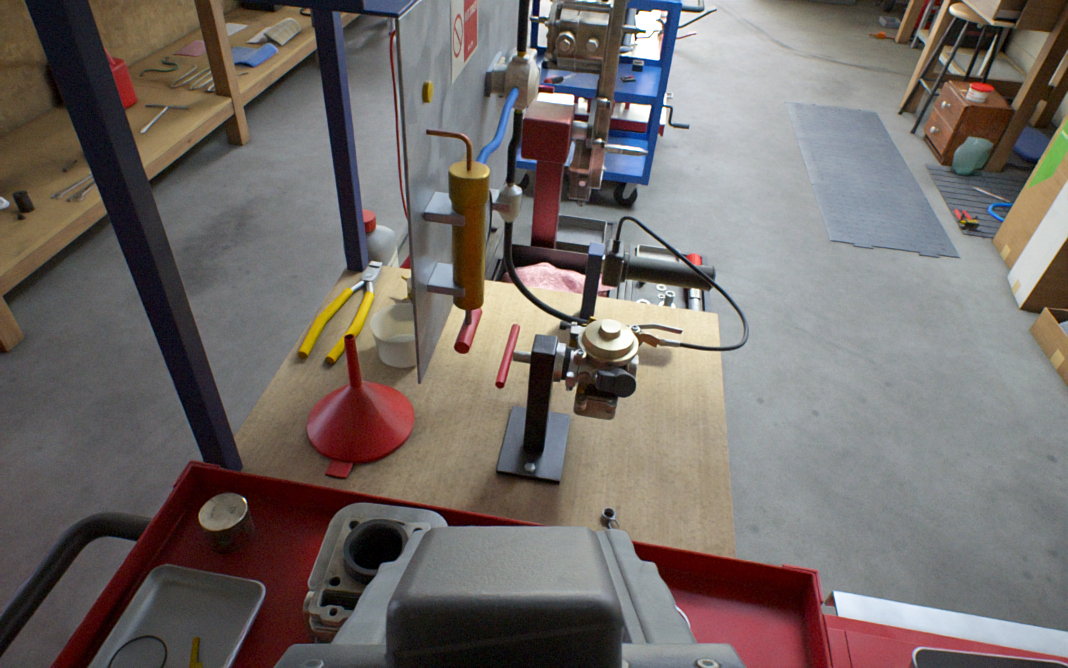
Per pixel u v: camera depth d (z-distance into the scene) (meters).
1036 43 4.076
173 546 0.600
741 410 1.965
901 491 1.774
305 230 2.553
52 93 2.712
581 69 1.298
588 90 2.503
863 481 1.792
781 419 1.947
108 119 0.463
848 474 1.807
